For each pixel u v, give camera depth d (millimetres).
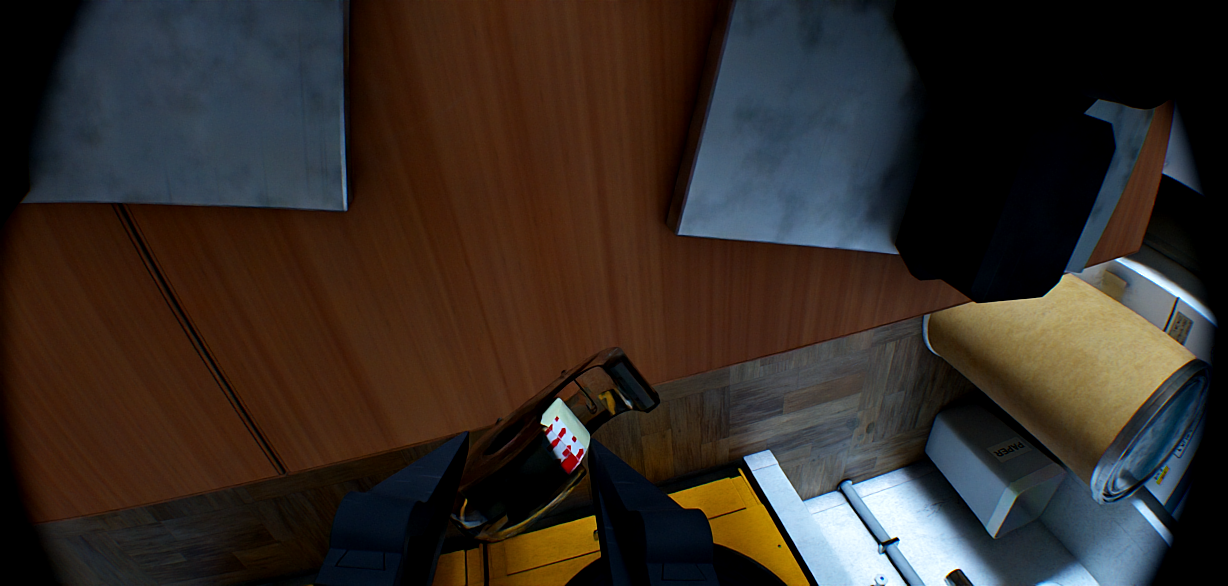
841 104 275
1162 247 1268
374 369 317
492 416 357
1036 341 1210
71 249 238
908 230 321
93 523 1264
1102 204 363
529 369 344
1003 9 234
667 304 341
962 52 264
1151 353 1004
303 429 328
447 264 293
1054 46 222
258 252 265
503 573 1480
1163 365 970
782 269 347
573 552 1496
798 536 1439
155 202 223
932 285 388
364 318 298
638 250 315
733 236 303
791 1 241
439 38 234
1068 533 1562
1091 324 1129
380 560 131
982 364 1358
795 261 346
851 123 282
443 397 340
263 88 211
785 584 1290
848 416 1711
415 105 247
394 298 296
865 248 330
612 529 186
